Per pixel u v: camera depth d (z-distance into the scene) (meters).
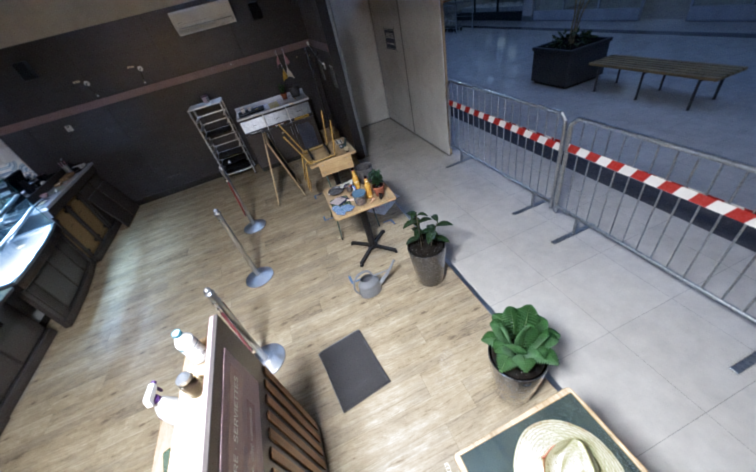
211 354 1.149
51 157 4.921
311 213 4.309
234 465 0.975
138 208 5.646
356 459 1.955
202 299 3.402
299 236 3.944
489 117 3.551
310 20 4.643
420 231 2.623
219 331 1.259
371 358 2.436
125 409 2.558
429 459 1.878
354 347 2.546
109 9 4.286
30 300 3.194
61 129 4.782
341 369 2.426
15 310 3.153
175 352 2.911
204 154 5.692
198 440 0.918
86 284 3.987
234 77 5.225
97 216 4.857
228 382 1.151
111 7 4.282
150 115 5.090
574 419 1.269
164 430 1.399
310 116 5.493
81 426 2.521
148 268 4.085
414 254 2.671
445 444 1.920
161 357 2.899
